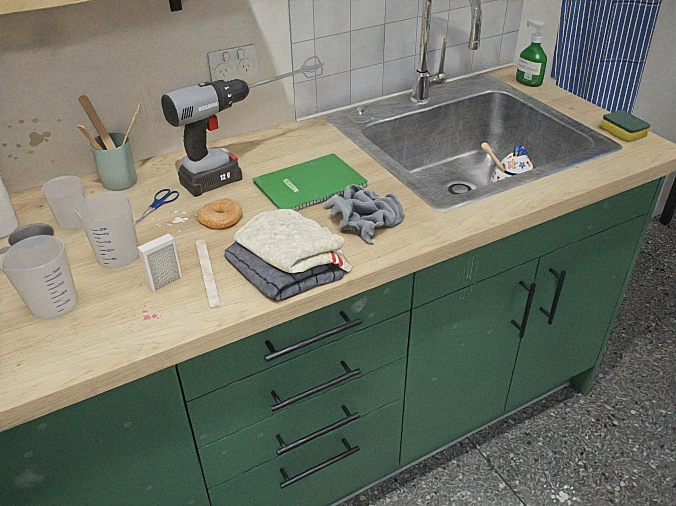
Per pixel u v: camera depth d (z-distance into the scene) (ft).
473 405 5.737
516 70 6.207
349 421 4.625
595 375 7.093
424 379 5.093
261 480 4.742
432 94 5.800
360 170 4.804
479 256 4.555
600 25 6.321
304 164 4.807
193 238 4.168
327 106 5.520
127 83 4.606
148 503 4.241
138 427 3.810
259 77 5.086
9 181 4.578
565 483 6.075
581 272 5.385
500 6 5.855
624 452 6.331
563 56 6.634
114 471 3.915
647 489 6.022
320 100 5.452
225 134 5.214
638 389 6.936
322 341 4.214
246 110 5.189
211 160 4.515
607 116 5.199
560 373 6.255
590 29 6.442
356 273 3.872
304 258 3.692
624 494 5.984
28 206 4.482
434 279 4.444
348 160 4.922
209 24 4.664
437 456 6.315
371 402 4.898
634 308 7.915
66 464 3.687
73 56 4.334
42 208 4.460
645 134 5.110
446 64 5.913
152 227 4.269
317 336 3.959
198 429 4.084
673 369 7.150
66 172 4.743
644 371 7.131
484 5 5.760
